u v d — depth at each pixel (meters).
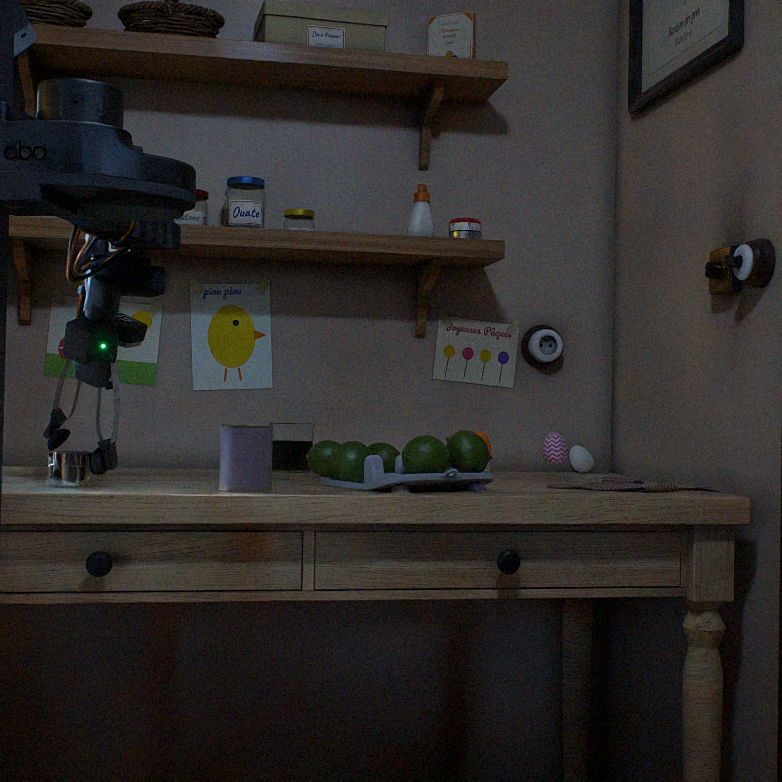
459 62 2.083
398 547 1.608
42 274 2.108
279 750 2.174
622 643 2.225
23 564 1.513
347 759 2.198
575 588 1.657
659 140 2.111
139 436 2.135
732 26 1.799
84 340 1.506
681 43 2.015
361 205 2.221
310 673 2.188
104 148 1.110
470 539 1.627
